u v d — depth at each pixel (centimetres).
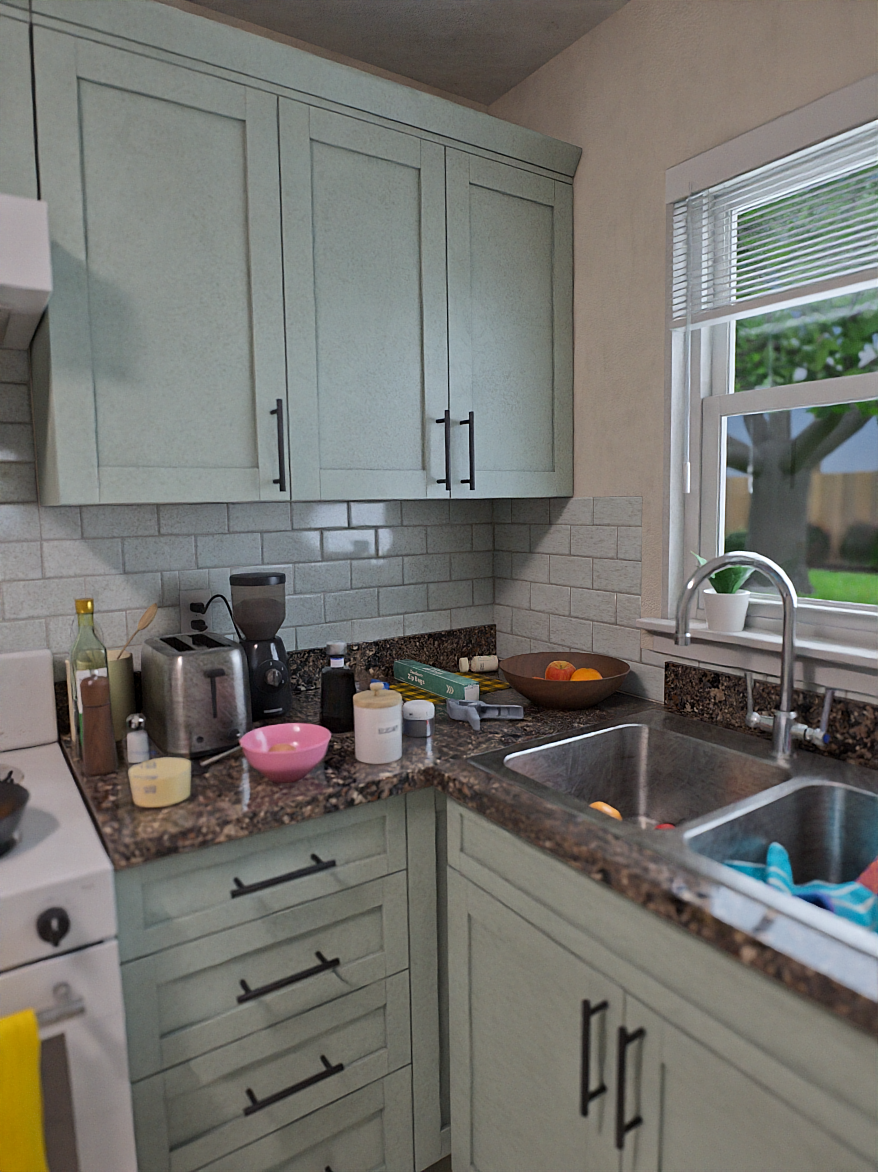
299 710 159.7
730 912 78.6
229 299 129.2
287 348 135.1
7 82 107.1
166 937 104.1
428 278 150.7
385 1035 128.0
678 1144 88.8
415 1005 130.5
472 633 203.8
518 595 199.3
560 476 175.6
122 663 140.2
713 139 139.5
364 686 179.7
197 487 128.0
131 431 121.9
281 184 131.9
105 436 119.7
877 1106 67.9
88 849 97.2
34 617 144.5
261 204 130.1
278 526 171.5
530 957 109.9
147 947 102.7
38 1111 83.4
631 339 160.3
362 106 138.8
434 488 155.7
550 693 150.3
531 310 167.5
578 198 170.2
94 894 91.9
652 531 159.5
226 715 131.5
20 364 139.4
